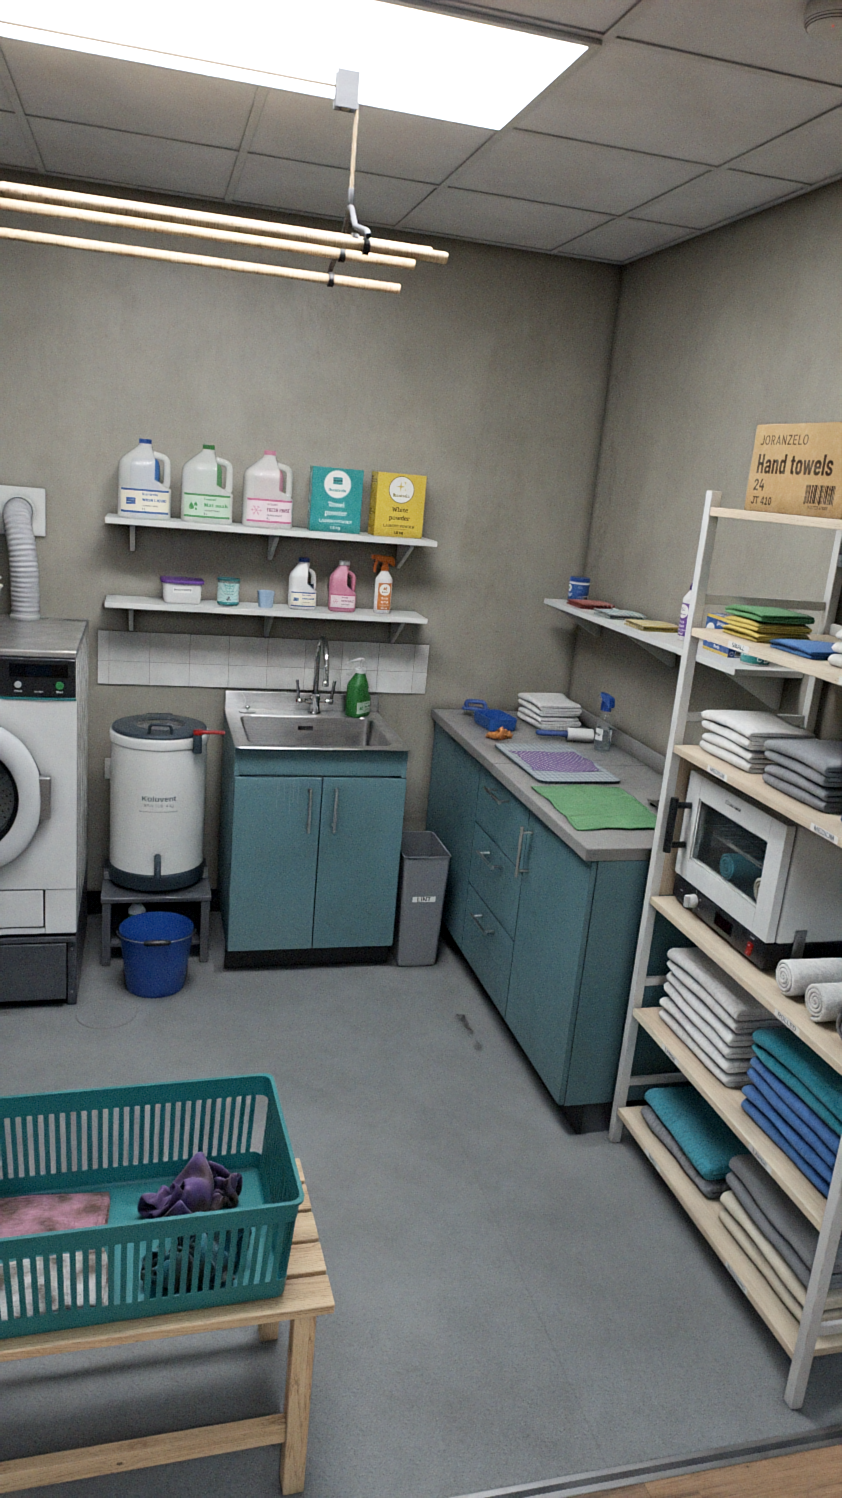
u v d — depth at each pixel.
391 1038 3.427
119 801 3.671
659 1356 2.254
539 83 2.250
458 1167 2.814
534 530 4.185
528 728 4.065
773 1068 2.310
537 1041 3.125
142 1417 2.002
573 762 3.565
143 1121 2.013
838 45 1.969
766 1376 2.227
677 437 3.551
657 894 2.788
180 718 3.838
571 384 4.063
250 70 2.232
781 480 2.345
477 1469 1.958
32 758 3.167
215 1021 3.433
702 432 3.391
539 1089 3.213
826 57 2.026
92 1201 1.945
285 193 3.408
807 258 2.865
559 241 3.725
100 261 3.532
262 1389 2.086
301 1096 3.067
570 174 2.924
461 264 3.836
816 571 2.801
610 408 4.071
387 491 3.822
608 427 4.085
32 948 3.349
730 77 2.162
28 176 3.412
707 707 3.330
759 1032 2.369
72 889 3.333
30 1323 1.654
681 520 3.514
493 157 2.835
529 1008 3.194
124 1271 1.671
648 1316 2.361
